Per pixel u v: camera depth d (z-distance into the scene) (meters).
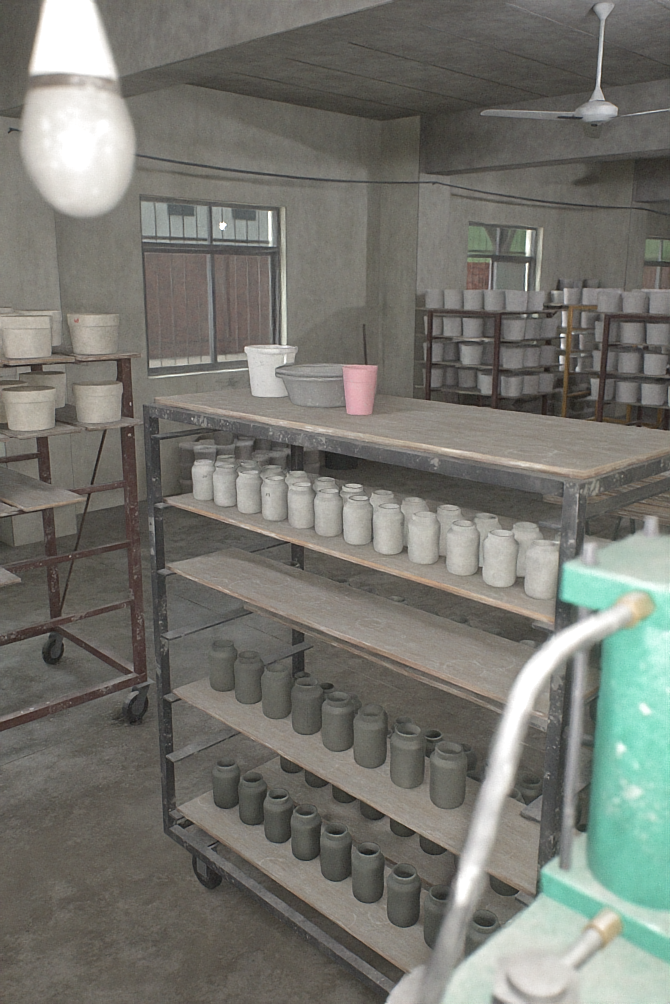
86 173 0.612
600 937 0.650
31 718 3.314
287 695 2.356
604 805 0.681
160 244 7.041
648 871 0.661
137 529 3.484
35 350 2.934
